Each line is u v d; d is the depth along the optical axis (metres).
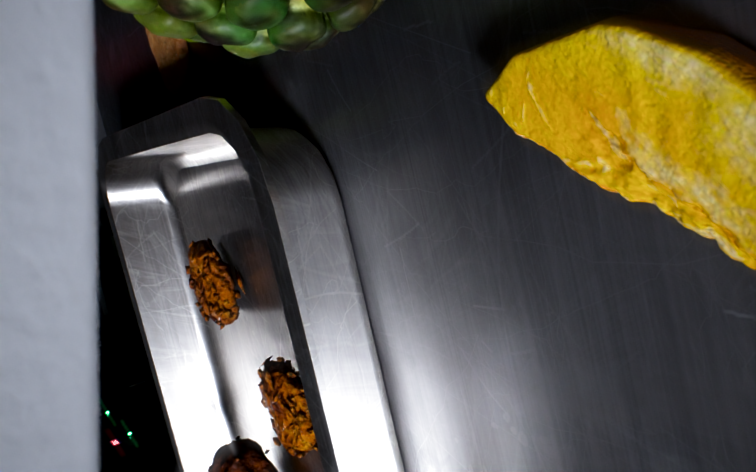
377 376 0.300
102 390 3.545
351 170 0.285
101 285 3.209
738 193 0.137
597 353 0.200
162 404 0.497
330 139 0.292
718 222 0.142
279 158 0.278
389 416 0.304
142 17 0.198
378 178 0.270
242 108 0.356
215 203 0.418
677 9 0.154
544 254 0.208
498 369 0.240
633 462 0.200
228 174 0.389
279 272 0.266
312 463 0.399
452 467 0.281
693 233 0.165
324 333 0.282
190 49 0.392
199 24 0.195
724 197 0.140
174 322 0.490
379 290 0.291
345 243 0.291
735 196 0.138
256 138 0.282
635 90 0.150
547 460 0.231
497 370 0.240
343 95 0.275
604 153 0.163
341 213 0.291
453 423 0.272
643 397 0.191
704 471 0.181
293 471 0.428
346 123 0.279
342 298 0.288
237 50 0.211
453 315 0.253
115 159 0.427
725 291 0.163
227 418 0.504
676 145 0.145
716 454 0.176
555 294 0.208
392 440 0.304
